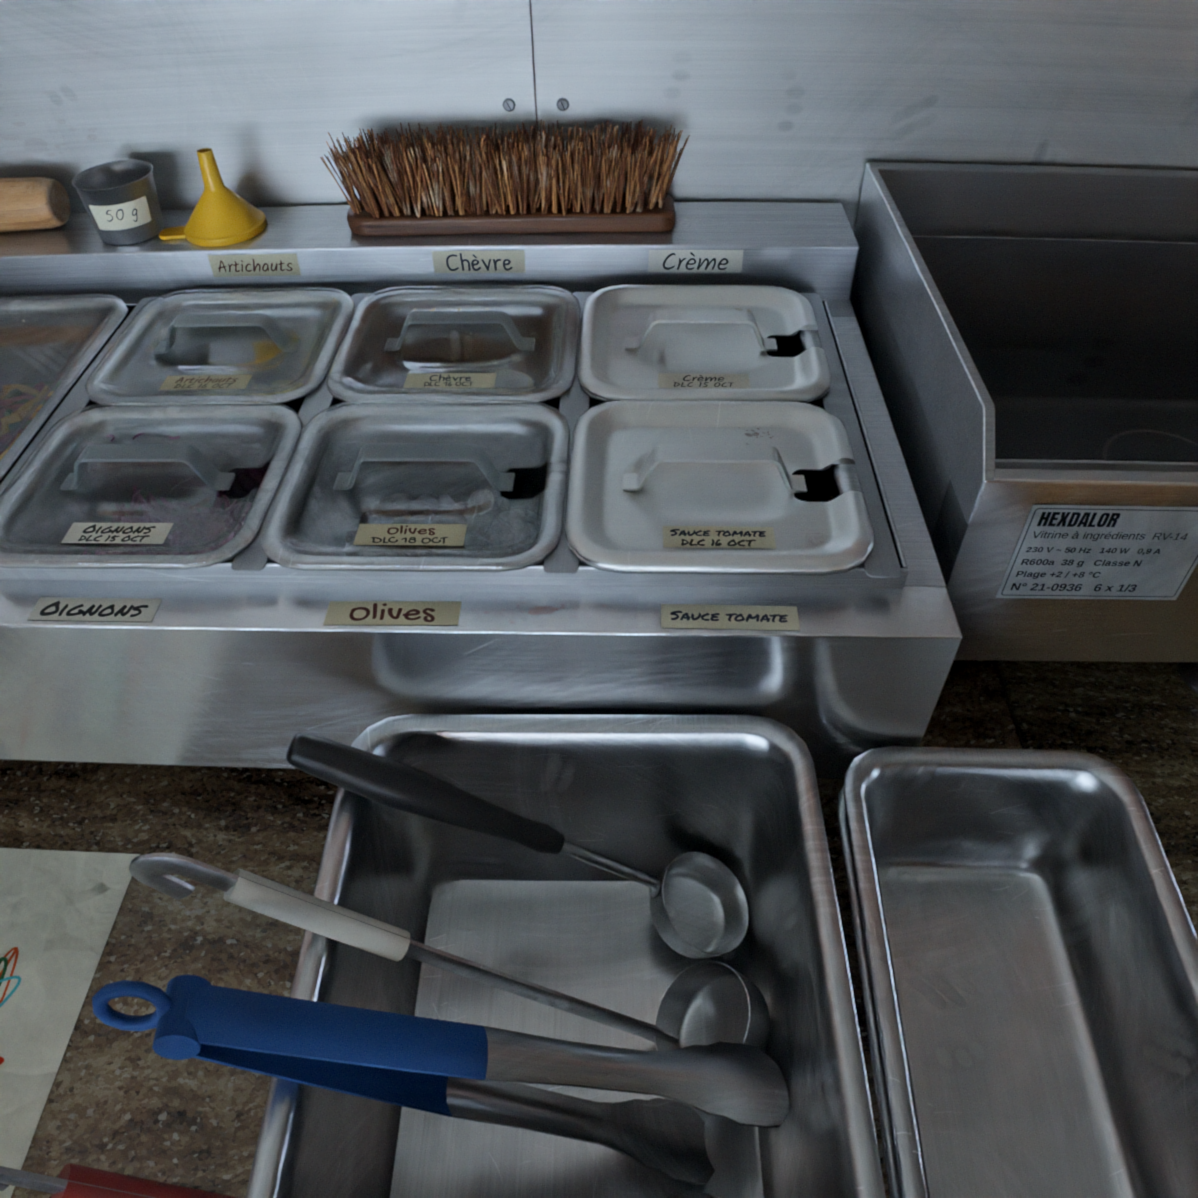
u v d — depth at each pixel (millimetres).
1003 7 681
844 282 748
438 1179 506
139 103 751
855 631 502
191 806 680
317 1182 416
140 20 705
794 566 507
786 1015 493
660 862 622
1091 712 724
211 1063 552
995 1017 541
